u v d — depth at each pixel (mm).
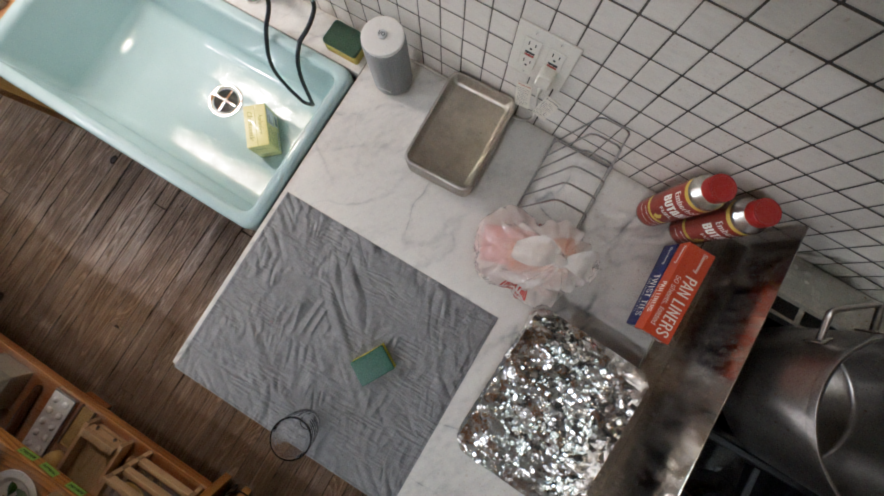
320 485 1558
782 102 424
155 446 1490
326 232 756
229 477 1553
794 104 418
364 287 741
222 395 720
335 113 789
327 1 776
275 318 736
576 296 732
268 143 936
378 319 732
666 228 745
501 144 773
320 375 721
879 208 483
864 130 400
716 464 666
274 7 822
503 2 518
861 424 594
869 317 668
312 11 743
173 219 1713
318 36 812
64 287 1683
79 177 1747
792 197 555
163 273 1682
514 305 732
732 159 553
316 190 768
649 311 661
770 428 515
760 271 617
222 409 1604
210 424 1597
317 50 808
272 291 743
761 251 639
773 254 610
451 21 618
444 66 762
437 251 748
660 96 518
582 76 568
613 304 729
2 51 837
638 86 524
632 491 614
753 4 349
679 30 414
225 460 1577
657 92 515
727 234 604
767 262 613
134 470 1352
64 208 1730
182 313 1658
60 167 1755
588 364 645
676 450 577
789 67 384
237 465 1574
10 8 825
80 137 1772
